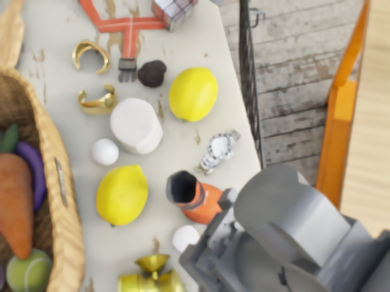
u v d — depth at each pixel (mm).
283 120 1526
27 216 740
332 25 1622
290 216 338
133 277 729
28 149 833
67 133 873
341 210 837
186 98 802
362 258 362
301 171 1466
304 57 1592
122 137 782
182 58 904
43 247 799
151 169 837
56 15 960
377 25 949
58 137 808
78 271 738
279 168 381
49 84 910
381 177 850
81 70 914
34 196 803
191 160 836
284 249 362
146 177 833
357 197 842
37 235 807
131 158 847
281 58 1598
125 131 784
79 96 879
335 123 1351
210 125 854
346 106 1364
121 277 731
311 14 1643
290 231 335
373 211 831
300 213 338
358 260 360
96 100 847
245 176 818
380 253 369
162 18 905
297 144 1495
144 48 918
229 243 452
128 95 888
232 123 852
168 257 755
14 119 860
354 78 1552
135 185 764
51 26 953
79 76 910
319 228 343
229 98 868
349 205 838
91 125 874
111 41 929
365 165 859
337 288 351
